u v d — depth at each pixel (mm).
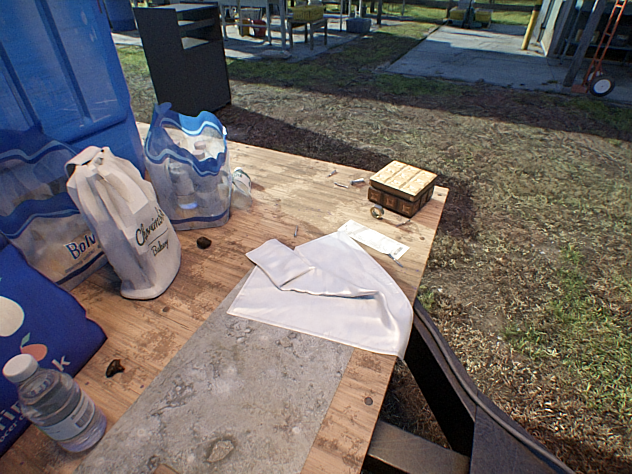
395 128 3032
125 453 510
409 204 971
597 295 1533
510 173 2406
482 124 3140
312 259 856
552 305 1473
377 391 595
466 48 6170
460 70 4833
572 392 1179
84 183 609
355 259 858
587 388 1184
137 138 1141
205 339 671
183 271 819
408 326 707
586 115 3387
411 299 760
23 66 728
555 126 3156
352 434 539
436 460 639
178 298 753
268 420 553
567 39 5336
